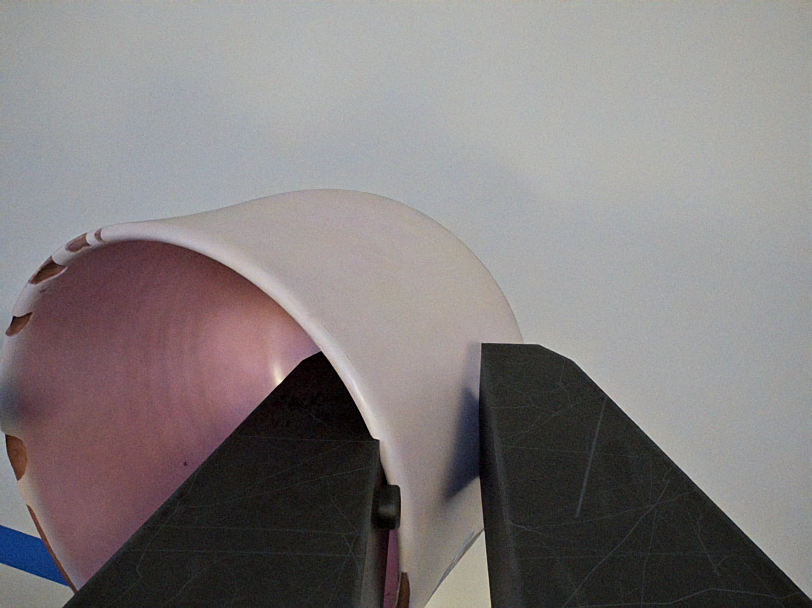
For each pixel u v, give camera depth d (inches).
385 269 4.11
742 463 8.25
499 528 2.87
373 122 9.16
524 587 2.37
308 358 3.88
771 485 8.20
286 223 4.09
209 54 9.42
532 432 3.19
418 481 3.35
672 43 9.13
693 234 8.72
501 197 8.91
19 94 9.46
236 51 9.41
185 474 6.21
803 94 8.94
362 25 9.38
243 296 6.84
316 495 2.83
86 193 9.19
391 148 9.09
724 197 8.77
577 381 3.59
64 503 5.05
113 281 4.83
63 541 4.93
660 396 8.42
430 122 9.12
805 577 8.02
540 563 2.47
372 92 9.22
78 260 4.06
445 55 9.26
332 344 3.18
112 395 5.58
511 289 8.72
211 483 2.93
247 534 2.64
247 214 4.16
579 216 8.82
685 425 8.35
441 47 9.28
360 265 3.96
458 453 3.88
